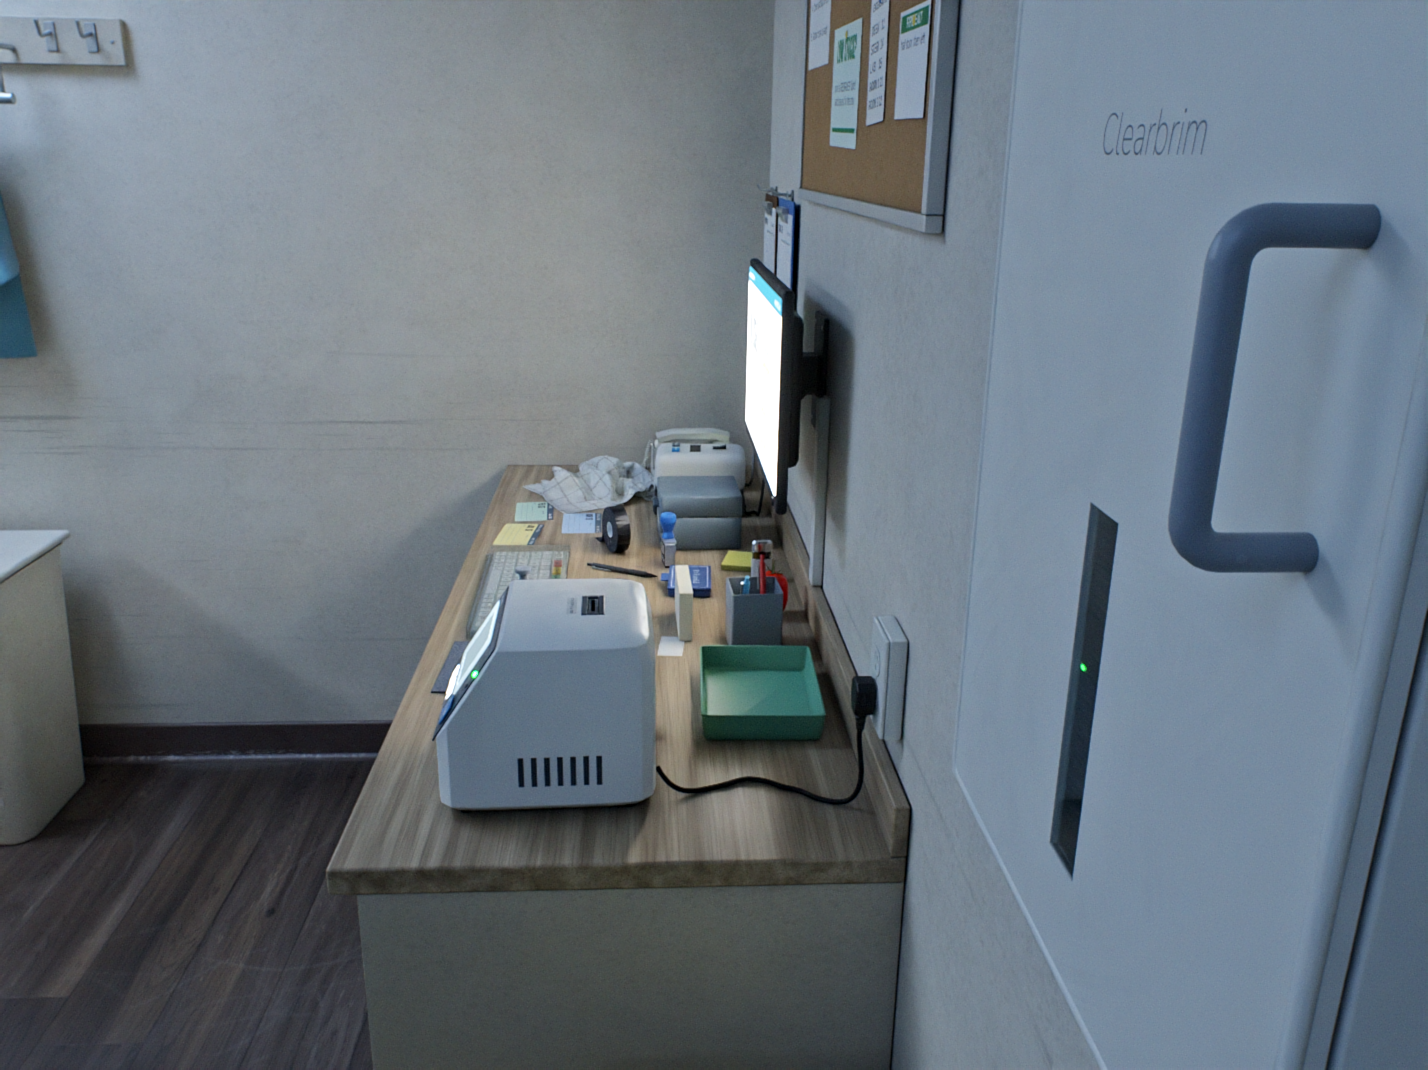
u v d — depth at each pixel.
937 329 1.080
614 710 1.232
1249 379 0.281
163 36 2.381
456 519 2.739
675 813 1.279
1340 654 0.244
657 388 2.670
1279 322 0.267
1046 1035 0.790
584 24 2.422
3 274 2.368
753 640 1.681
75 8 2.356
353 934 2.252
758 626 1.675
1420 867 0.251
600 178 2.519
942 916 1.069
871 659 1.274
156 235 2.501
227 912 2.311
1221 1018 0.296
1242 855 0.285
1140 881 0.344
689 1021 1.258
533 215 2.535
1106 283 0.368
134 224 2.491
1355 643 0.239
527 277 2.575
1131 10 0.348
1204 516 0.248
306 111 2.442
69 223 2.483
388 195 2.504
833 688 1.568
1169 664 0.324
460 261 2.556
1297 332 0.260
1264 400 0.274
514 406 2.663
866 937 1.238
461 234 2.538
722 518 2.120
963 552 0.994
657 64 2.454
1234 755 0.289
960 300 1.001
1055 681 0.415
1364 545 0.236
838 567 1.645
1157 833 0.332
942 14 0.998
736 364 2.664
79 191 2.464
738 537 2.134
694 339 2.640
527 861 1.188
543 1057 1.261
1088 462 0.384
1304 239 0.231
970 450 0.971
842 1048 1.282
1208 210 0.301
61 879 2.406
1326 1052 0.265
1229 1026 0.292
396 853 1.198
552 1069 1.267
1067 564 0.403
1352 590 0.240
